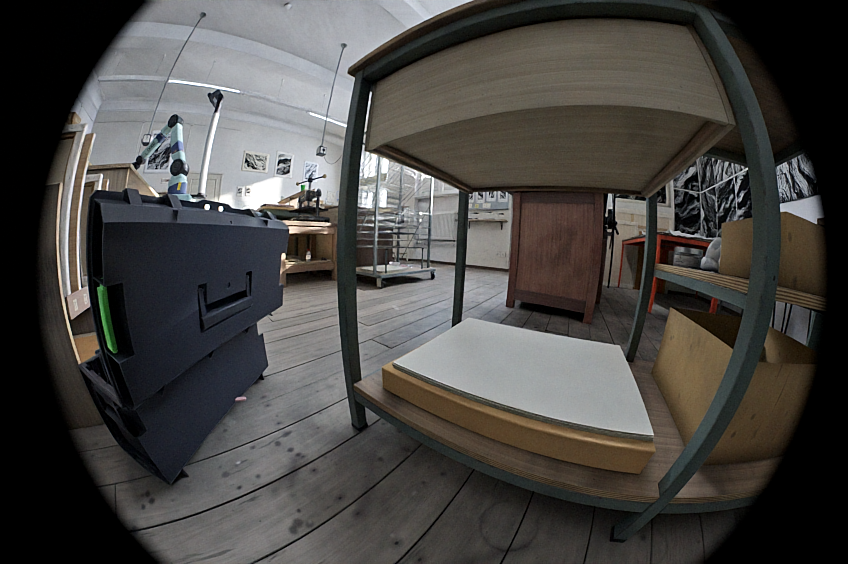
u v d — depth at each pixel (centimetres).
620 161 32.8
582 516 20.8
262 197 470.4
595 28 13.4
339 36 212.2
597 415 25.4
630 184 42.9
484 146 40.4
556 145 34.3
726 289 14.0
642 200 251.4
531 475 22.9
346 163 38.4
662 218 233.2
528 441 27.1
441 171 59.5
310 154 558.2
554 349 50.1
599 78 16.0
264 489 24.0
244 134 383.0
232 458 27.5
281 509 21.2
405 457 40.8
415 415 36.8
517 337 58.4
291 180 529.4
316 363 77.0
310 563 12.8
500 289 240.1
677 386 26.5
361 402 44.0
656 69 11.0
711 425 9.0
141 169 186.0
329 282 235.3
